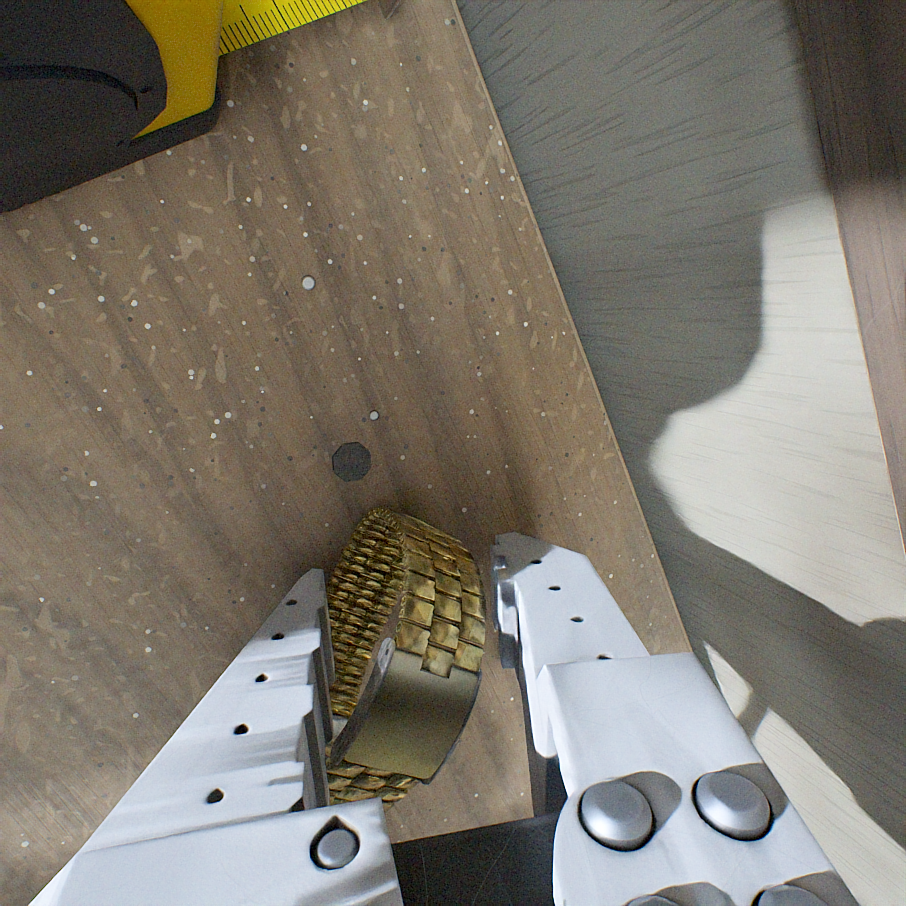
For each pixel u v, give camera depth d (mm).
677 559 163
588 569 112
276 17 98
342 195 117
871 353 84
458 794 151
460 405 133
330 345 121
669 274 112
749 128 84
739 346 106
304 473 123
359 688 134
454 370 131
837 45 69
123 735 120
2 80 56
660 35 89
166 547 117
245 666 91
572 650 88
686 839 51
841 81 71
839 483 102
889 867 149
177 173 106
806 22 71
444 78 119
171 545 117
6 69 56
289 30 108
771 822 53
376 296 122
